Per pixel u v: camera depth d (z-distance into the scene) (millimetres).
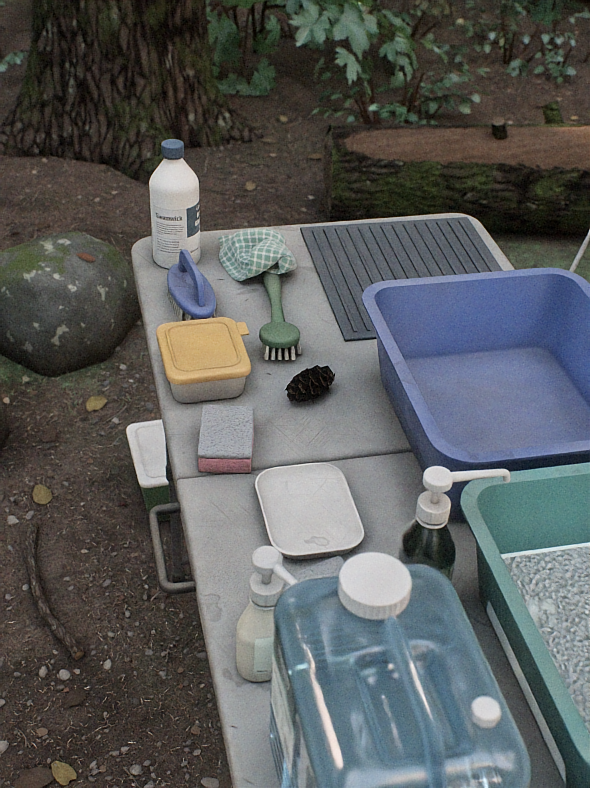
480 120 4167
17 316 2705
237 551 1220
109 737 1909
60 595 2166
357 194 3275
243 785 986
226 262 1720
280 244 1684
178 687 2000
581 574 1161
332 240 1789
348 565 878
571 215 3325
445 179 3261
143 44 3549
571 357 1477
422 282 1452
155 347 1534
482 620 1152
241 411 1372
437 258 1754
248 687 1072
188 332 1472
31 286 2659
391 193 3278
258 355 1527
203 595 1167
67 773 1847
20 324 2711
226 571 1195
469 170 3258
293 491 1297
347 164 3252
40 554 2254
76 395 2694
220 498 1289
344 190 3268
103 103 3646
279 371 1498
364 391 1469
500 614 1092
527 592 1137
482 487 1127
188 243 1680
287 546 1224
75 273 2716
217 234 1801
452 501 1242
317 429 1400
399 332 1478
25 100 3731
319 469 1321
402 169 3255
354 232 1813
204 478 1317
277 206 3534
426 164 3257
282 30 4812
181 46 3677
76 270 2724
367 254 1756
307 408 1434
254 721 1041
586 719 1012
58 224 3387
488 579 1111
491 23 5080
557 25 5094
